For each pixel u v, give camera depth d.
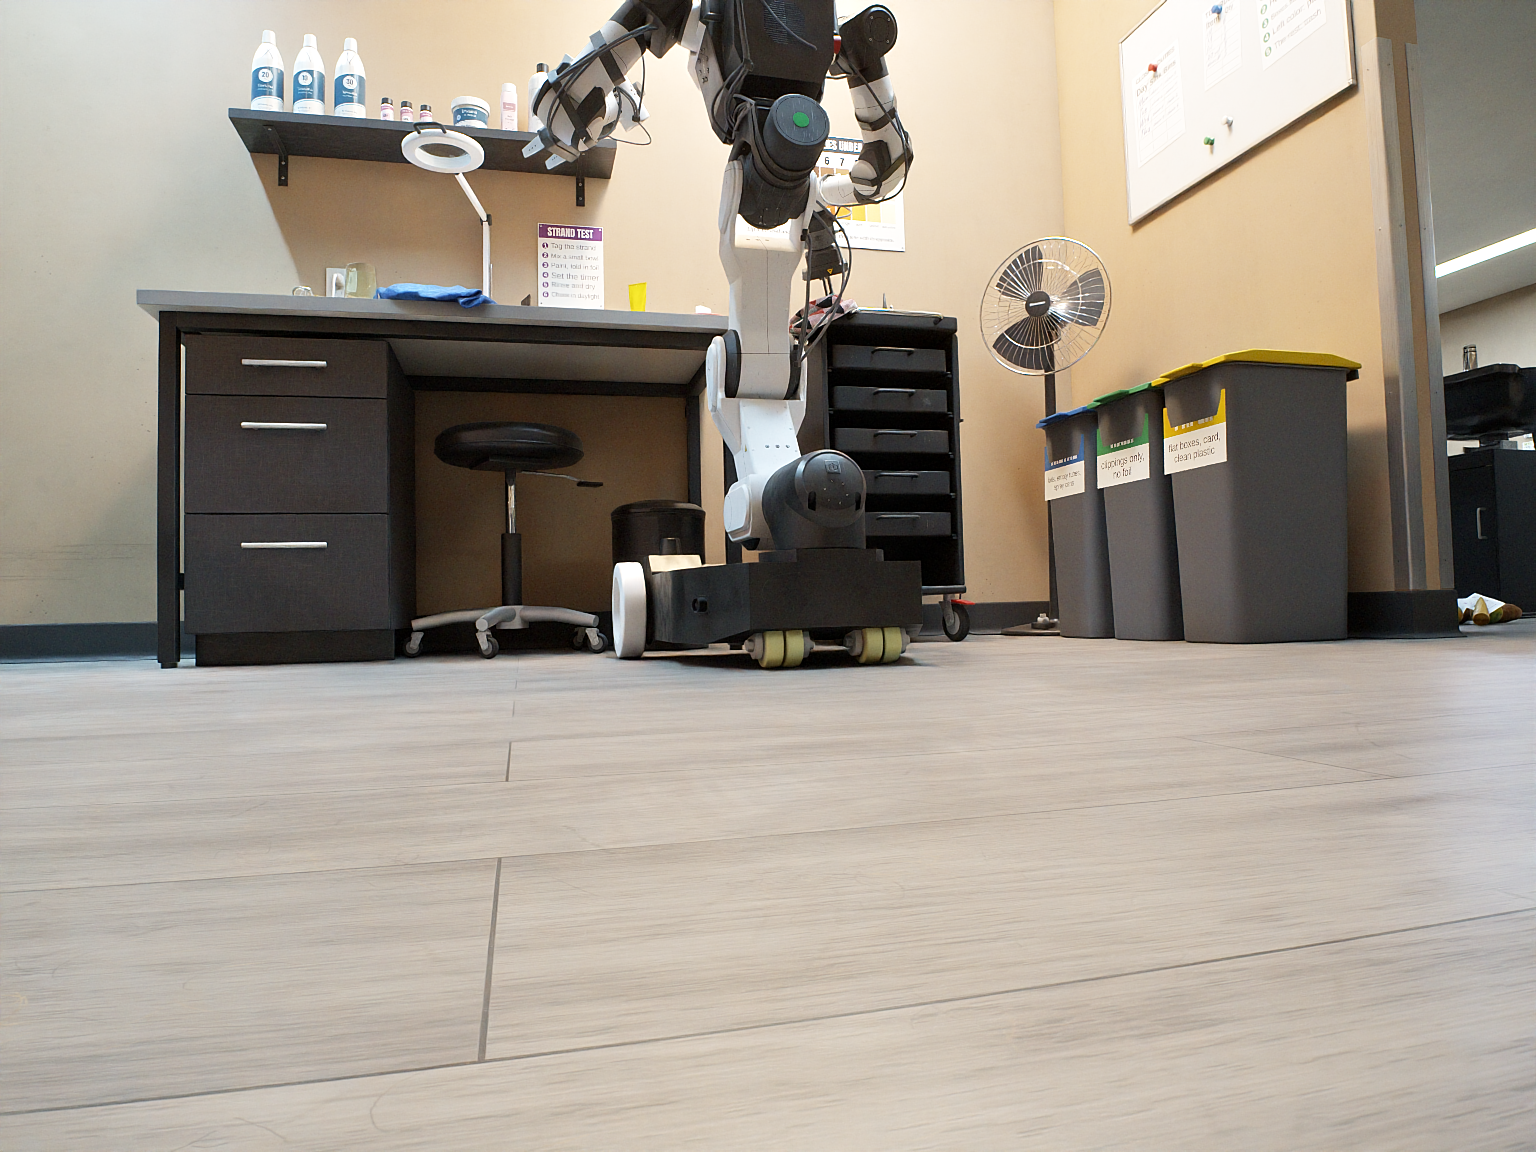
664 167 2.881
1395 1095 0.177
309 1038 0.215
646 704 0.997
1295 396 1.973
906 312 2.416
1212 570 2.001
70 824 0.450
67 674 1.825
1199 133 2.542
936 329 2.495
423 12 2.722
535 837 0.411
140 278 2.511
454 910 0.310
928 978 0.245
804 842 0.392
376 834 0.422
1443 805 0.421
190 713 0.996
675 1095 0.188
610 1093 0.189
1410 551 1.965
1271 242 2.320
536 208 2.781
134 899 0.326
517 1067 0.201
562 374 2.668
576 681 1.359
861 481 1.554
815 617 1.517
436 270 2.704
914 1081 0.191
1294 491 1.969
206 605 2.019
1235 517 1.944
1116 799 0.460
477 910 0.310
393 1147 0.170
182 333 2.061
